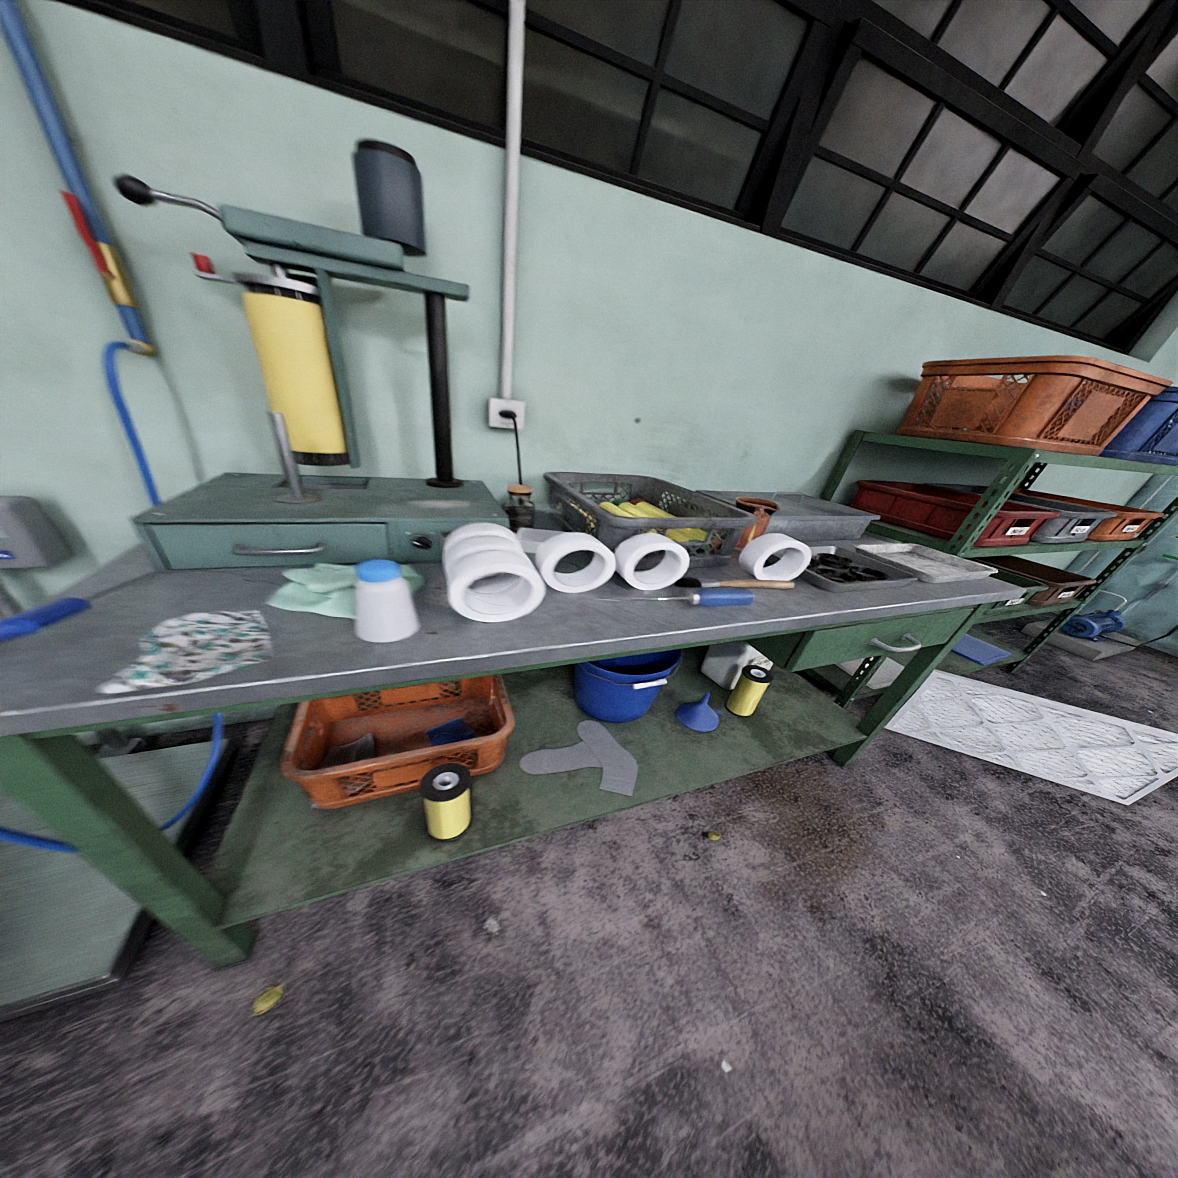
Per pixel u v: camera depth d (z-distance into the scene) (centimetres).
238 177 60.7
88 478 74.4
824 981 74.6
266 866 69.3
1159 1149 60.3
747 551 72.1
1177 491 214.3
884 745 133.2
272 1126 54.3
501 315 81.4
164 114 55.6
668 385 101.2
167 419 73.4
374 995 66.9
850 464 138.5
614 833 96.4
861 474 143.2
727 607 62.5
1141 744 111.8
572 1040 64.5
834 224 397.6
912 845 101.4
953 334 121.9
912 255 339.2
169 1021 62.0
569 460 103.7
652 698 107.5
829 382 116.8
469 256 74.7
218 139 58.2
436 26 309.7
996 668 187.3
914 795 115.7
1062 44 255.2
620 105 369.4
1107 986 78.4
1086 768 120.4
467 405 88.6
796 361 109.4
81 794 40.6
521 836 78.5
